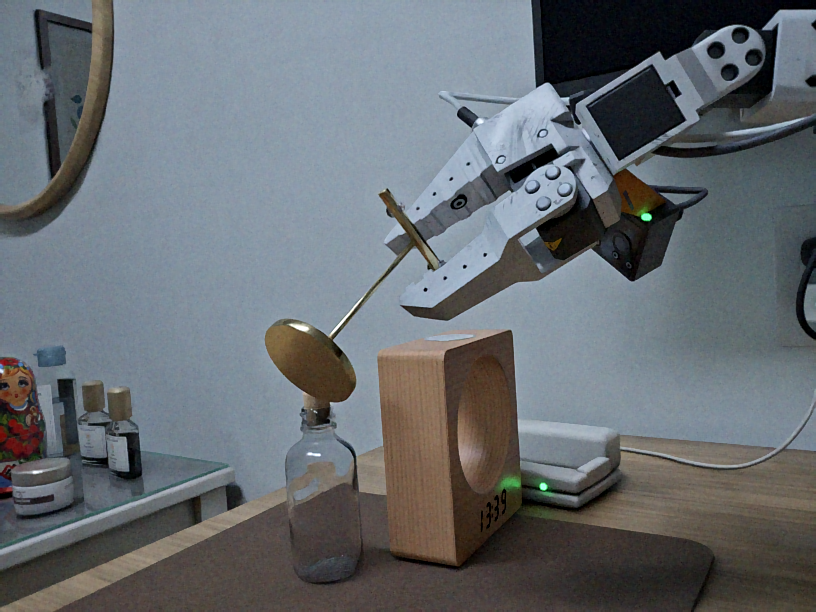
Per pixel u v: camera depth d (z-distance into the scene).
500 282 0.307
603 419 0.684
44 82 1.142
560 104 0.300
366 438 0.851
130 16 1.026
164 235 1.028
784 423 0.596
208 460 1.018
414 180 0.780
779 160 0.581
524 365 0.726
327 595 0.366
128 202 1.068
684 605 0.333
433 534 0.388
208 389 1.004
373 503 0.502
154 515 0.880
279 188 0.894
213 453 1.011
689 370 0.636
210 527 0.485
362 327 0.839
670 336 0.642
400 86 0.779
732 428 0.620
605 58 0.518
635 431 0.668
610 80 0.518
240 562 0.415
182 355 1.030
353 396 0.857
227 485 1.000
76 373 1.189
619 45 0.511
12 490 0.807
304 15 0.846
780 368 0.594
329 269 0.860
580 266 0.683
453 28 0.737
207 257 0.981
